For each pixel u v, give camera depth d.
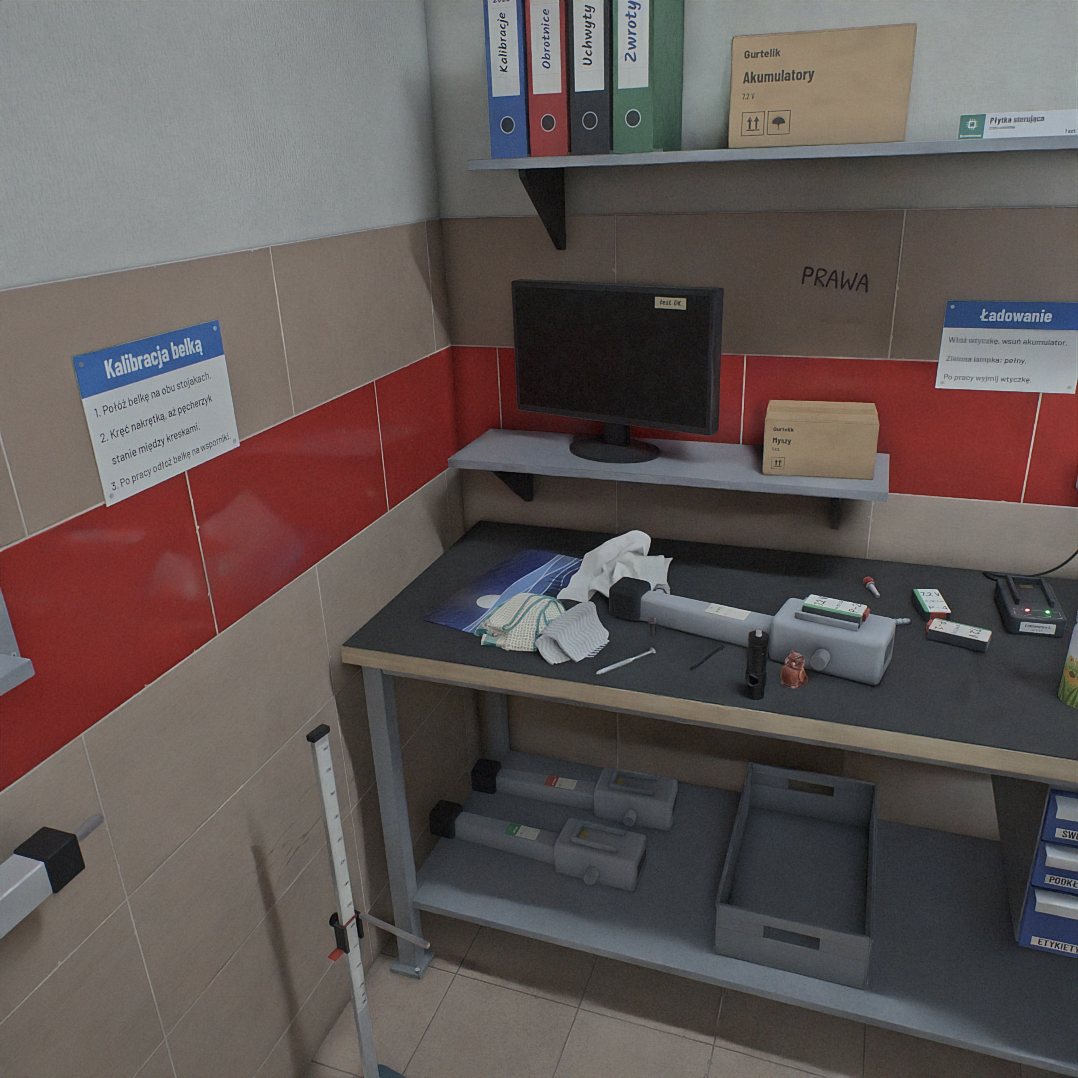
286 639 1.729
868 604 1.894
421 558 2.235
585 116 1.692
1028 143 1.480
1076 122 1.513
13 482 1.139
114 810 1.355
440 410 2.253
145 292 1.312
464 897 2.112
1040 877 1.524
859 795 2.239
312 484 1.760
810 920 2.003
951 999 1.813
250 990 1.732
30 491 1.163
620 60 1.637
